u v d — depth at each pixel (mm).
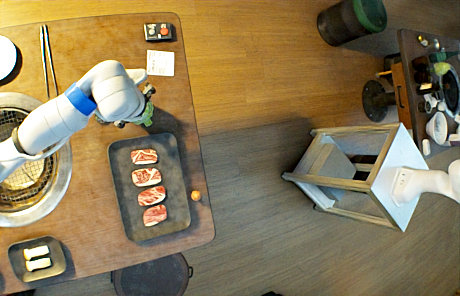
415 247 2725
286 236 1974
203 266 1713
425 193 2786
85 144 804
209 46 1742
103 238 820
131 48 861
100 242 816
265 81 1908
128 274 1101
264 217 1898
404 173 1332
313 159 1886
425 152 1520
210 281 1731
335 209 1876
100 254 814
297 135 2015
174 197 913
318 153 1905
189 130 942
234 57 1814
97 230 814
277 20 1960
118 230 841
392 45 2550
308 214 2056
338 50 2210
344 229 2221
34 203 736
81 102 444
